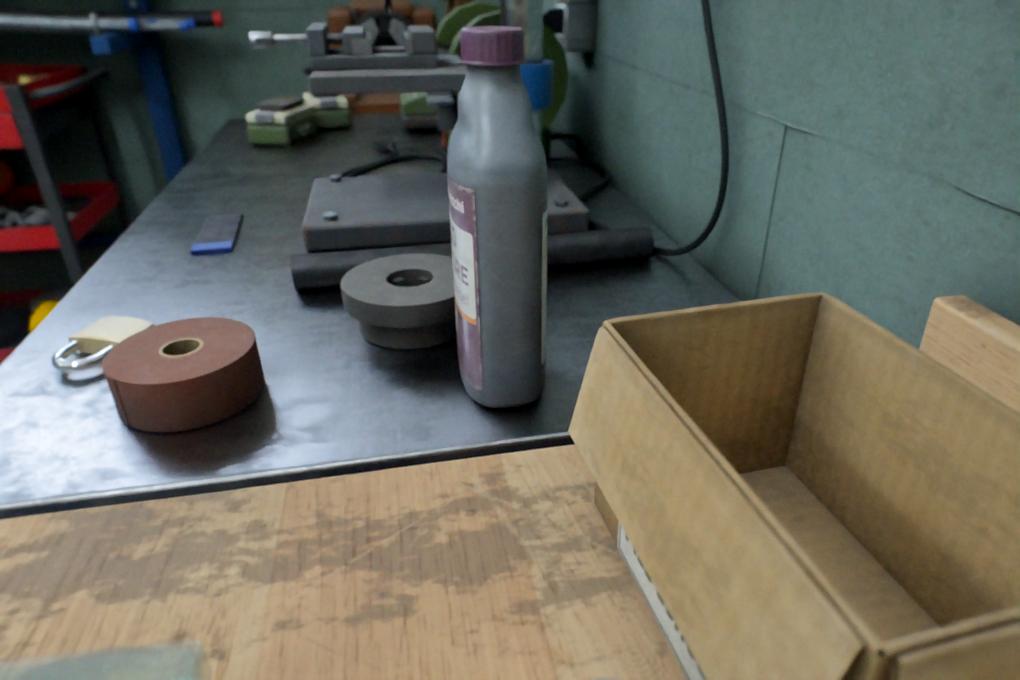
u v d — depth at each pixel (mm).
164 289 662
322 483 352
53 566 303
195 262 723
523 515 331
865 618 274
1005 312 380
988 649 154
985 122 380
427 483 351
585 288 667
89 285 670
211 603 285
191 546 314
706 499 208
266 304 633
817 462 333
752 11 604
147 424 454
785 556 176
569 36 1032
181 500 341
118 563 304
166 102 2143
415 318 534
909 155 439
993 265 385
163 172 2289
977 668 155
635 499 247
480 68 407
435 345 564
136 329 558
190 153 2280
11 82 2020
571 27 1027
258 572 300
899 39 437
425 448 442
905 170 444
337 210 784
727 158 645
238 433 457
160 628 274
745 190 643
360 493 345
